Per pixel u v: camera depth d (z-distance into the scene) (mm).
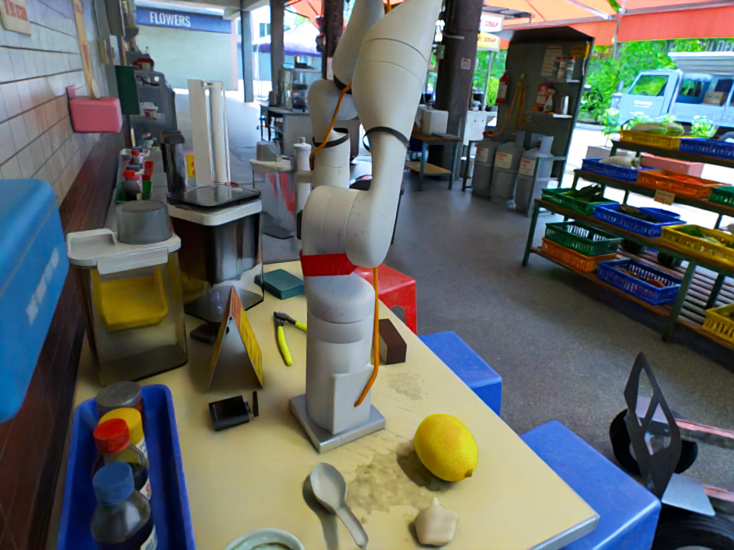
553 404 1881
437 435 573
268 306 991
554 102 4555
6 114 673
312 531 512
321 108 819
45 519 627
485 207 4843
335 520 526
